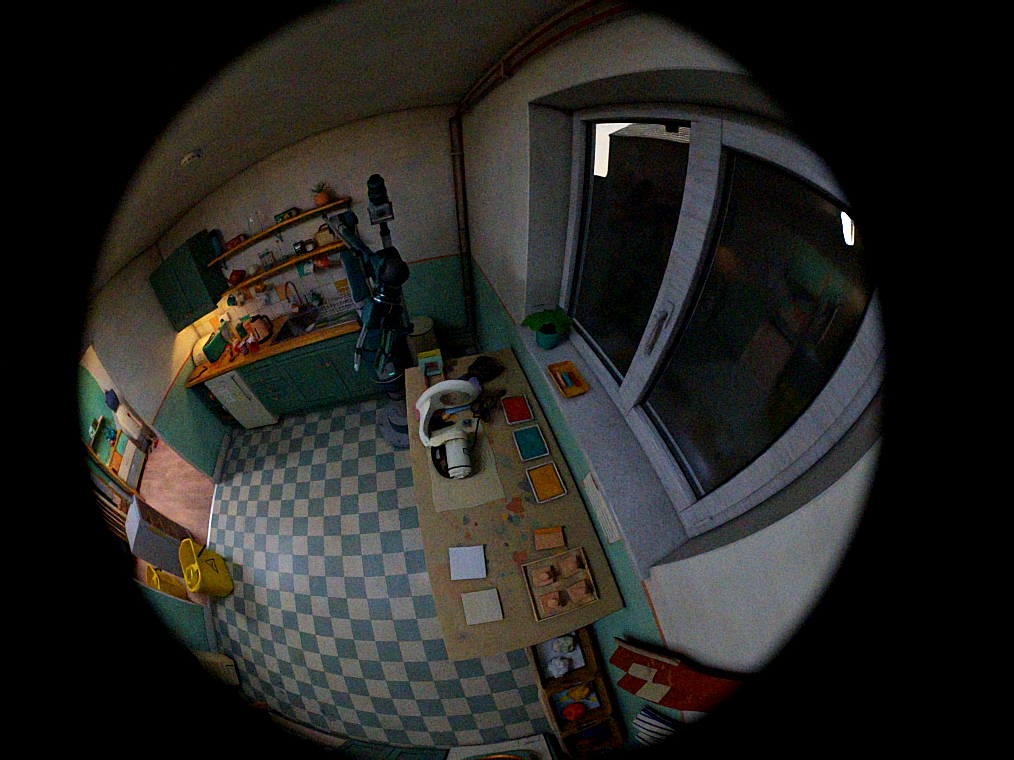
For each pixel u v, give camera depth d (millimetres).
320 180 1337
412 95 866
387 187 1566
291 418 2267
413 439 1103
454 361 1437
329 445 2054
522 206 863
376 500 1721
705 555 295
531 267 1011
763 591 123
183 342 1416
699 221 343
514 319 1338
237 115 264
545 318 971
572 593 615
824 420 140
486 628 570
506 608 619
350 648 888
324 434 2136
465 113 1134
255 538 1343
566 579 670
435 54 413
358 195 1538
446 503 901
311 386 2021
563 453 1027
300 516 1567
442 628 569
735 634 126
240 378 1677
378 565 1374
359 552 1428
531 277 1045
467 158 1421
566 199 817
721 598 213
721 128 163
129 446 1098
